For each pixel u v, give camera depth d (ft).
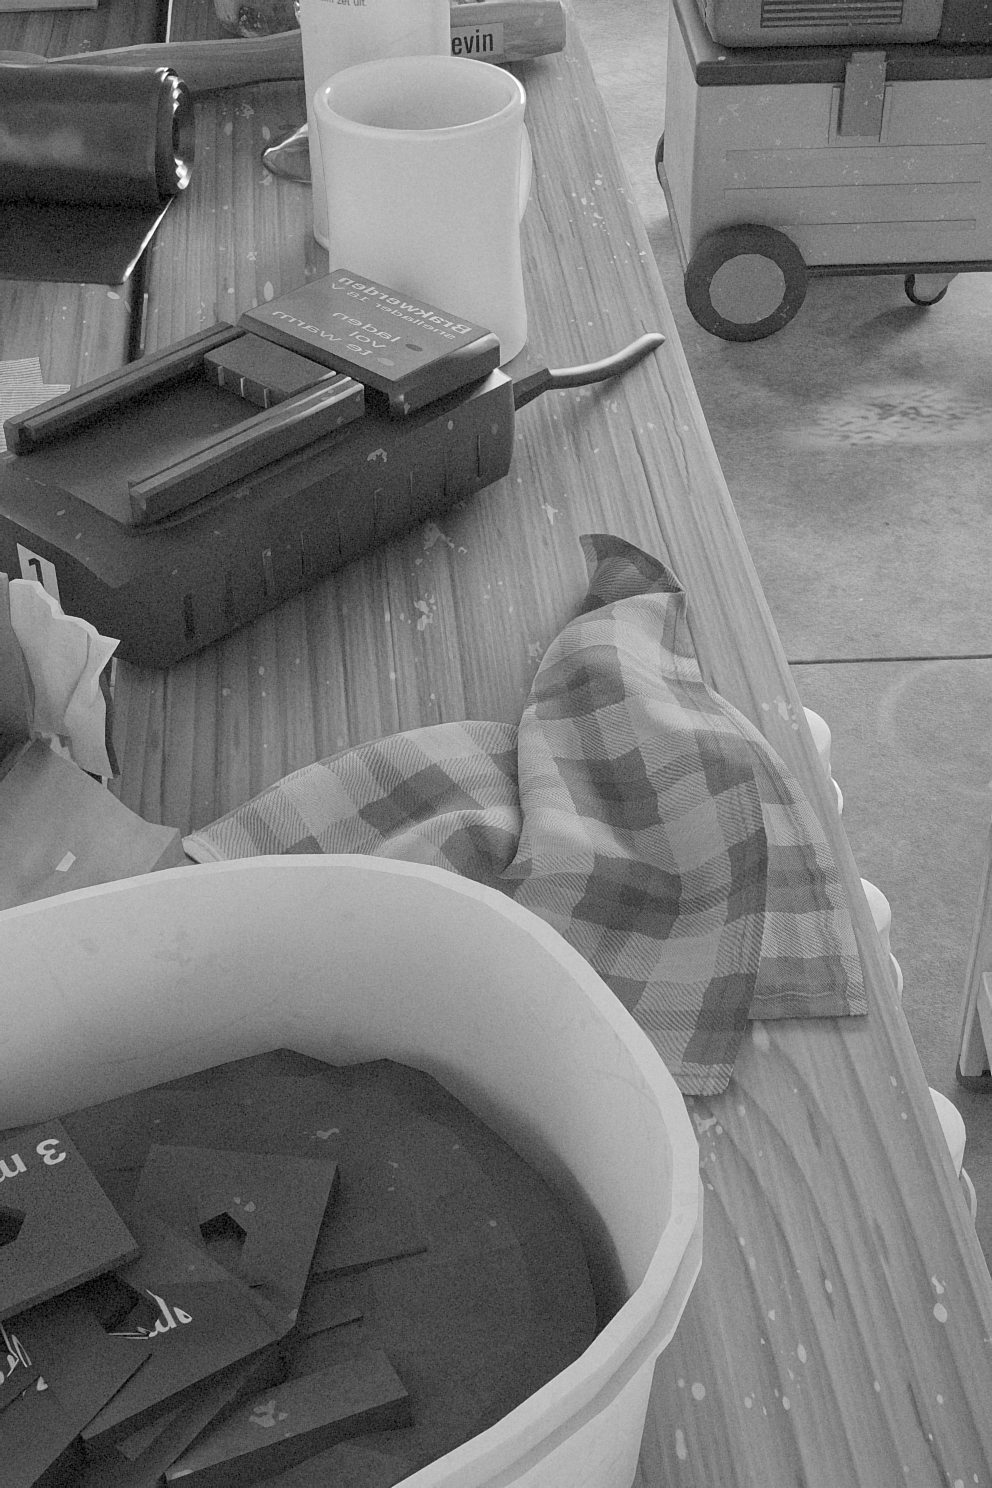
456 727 2.281
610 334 3.037
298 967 1.762
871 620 7.689
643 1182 1.558
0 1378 1.470
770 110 8.835
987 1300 1.740
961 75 8.772
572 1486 1.426
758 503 8.309
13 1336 1.499
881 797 6.918
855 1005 1.993
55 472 2.427
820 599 7.795
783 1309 1.733
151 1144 1.641
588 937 2.063
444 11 3.076
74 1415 1.438
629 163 10.824
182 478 2.348
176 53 3.659
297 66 3.727
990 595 7.802
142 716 2.357
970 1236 1.791
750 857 2.067
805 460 8.555
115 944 1.714
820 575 7.917
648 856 2.140
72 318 3.094
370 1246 1.584
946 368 9.128
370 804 2.195
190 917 1.721
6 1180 1.577
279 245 3.273
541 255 3.236
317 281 2.728
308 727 2.338
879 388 8.993
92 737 1.980
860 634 7.622
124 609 2.334
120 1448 1.436
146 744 2.318
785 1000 1.999
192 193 3.424
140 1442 1.439
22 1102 1.759
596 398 2.895
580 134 3.590
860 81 8.718
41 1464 1.406
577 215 3.344
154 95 3.294
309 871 1.710
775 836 2.174
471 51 3.789
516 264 2.930
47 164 3.320
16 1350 1.489
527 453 2.785
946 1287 1.748
